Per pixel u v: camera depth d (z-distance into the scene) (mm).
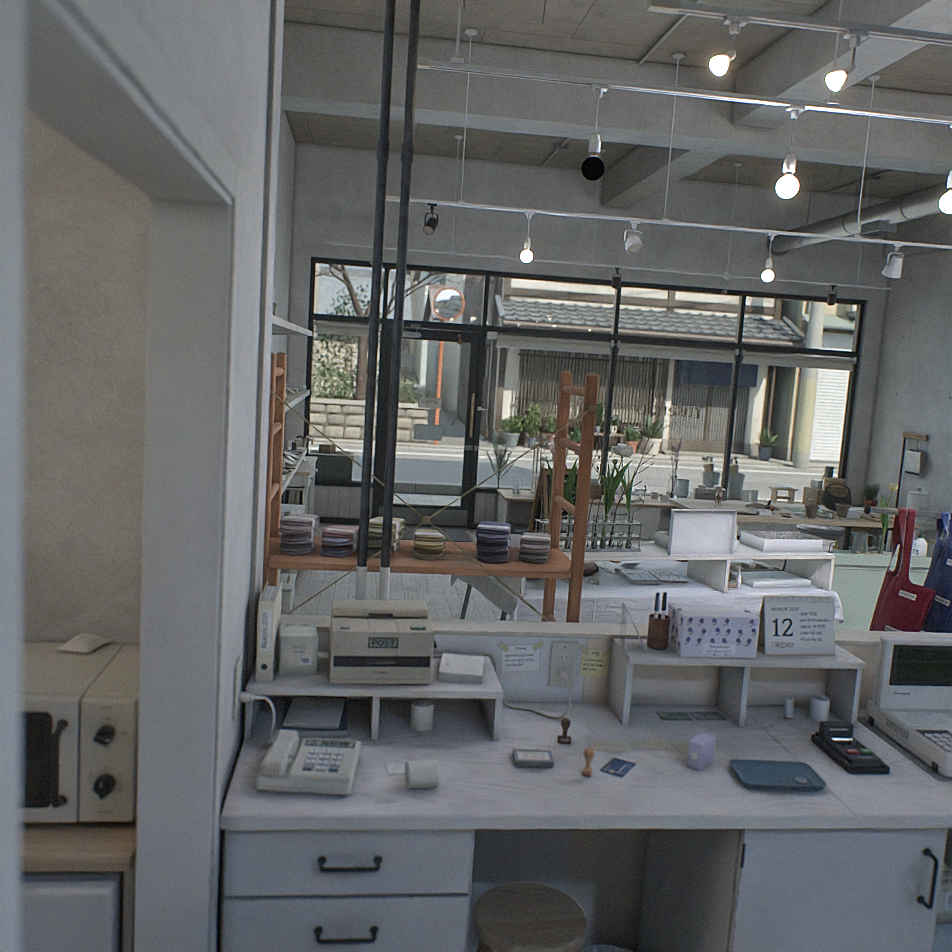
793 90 5321
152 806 1626
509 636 2372
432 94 5870
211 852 1664
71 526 2065
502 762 2026
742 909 1915
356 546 2592
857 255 9898
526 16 5376
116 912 1719
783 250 9629
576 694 2415
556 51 5941
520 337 9568
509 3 5199
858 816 1886
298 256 9179
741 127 6143
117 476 2064
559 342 9637
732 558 4582
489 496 9817
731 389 10007
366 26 5712
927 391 9206
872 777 2074
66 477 2050
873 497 9844
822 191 9729
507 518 9778
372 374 2281
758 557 4630
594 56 5966
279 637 2253
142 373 2042
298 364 9314
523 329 9612
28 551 2060
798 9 5019
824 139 6224
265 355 2105
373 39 5783
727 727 2314
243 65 1620
